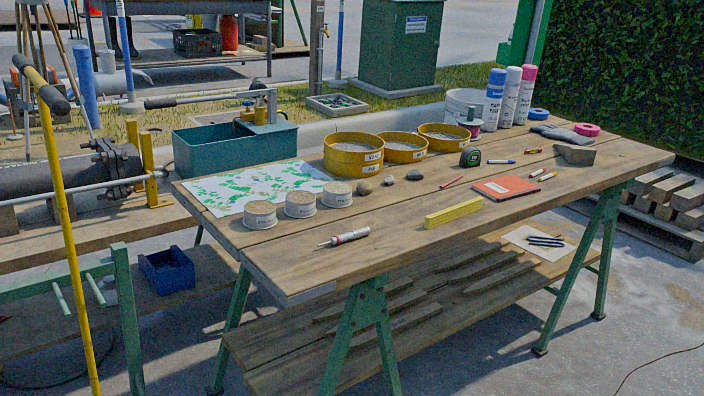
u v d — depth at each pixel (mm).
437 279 2172
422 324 1912
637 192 3255
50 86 866
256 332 1819
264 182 1668
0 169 1649
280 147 2224
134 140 1928
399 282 2103
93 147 1847
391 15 4938
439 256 2332
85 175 1756
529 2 2823
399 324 1874
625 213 3268
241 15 6448
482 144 2137
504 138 2213
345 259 1306
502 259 2307
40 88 866
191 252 2430
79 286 1110
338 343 1443
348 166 1728
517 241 2489
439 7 5171
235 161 2121
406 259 1372
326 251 1334
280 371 1666
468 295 2087
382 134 2026
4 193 1635
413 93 5306
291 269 1253
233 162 2117
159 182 2092
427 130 2167
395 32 4963
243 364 1690
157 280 2112
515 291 2133
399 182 1741
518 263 2323
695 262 3037
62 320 1974
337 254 1324
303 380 1638
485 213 1579
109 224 1781
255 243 1351
